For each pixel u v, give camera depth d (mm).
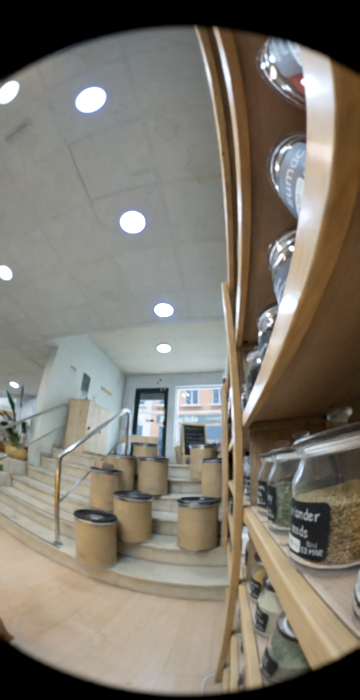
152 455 2389
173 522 1534
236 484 483
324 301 150
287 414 500
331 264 100
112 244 1698
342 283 129
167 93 515
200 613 593
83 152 867
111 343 4648
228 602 297
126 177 1131
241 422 562
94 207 1331
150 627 431
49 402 2982
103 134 766
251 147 192
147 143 886
